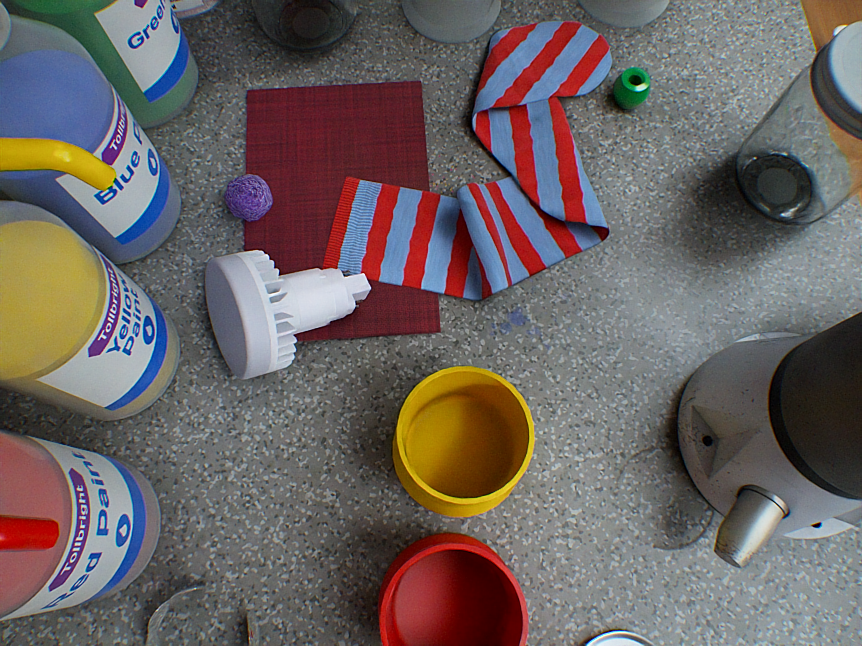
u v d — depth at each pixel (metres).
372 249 0.456
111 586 0.361
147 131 0.487
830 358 0.299
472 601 0.389
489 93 0.483
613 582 0.397
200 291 0.450
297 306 0.398
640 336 0.444
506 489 0.343
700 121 0.496
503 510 0.409
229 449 0.418
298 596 0.393
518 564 0.400
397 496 0.411
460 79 0.504
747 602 0.394
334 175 0.475
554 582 0.397
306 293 0.402
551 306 0.450
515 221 0.466
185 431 0.422
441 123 0.492
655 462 0.419
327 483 0.413
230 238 0.462
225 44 0.512
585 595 0.395
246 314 0.363
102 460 0.361
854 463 0.294
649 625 0.390
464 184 0.477
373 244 0.457
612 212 0.472
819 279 0.458
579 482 0.415
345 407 0.427
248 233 0.461
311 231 0.462
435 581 0.392
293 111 0.491
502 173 0.480
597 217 0.452
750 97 0.503
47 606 0.310
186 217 0.467
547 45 0.512
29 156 0.200
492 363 0.437
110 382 0.361
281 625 0.388
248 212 0.444
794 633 0.389
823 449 0.308
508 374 0.435
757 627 0.390
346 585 0.395
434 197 0.469
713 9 0.528
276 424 0.424
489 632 0.383
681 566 0.400
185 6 0.503
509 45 0.504
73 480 0.306
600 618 0.391
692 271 0.459
